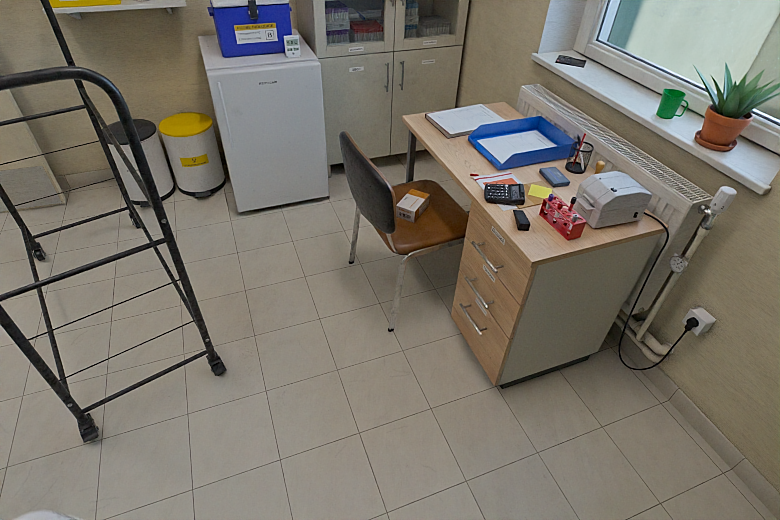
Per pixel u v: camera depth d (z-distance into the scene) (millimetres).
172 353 2009
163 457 1673
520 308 1560
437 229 1976
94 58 2539
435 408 1854
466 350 2072
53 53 2460
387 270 2444
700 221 1581
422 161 3298
